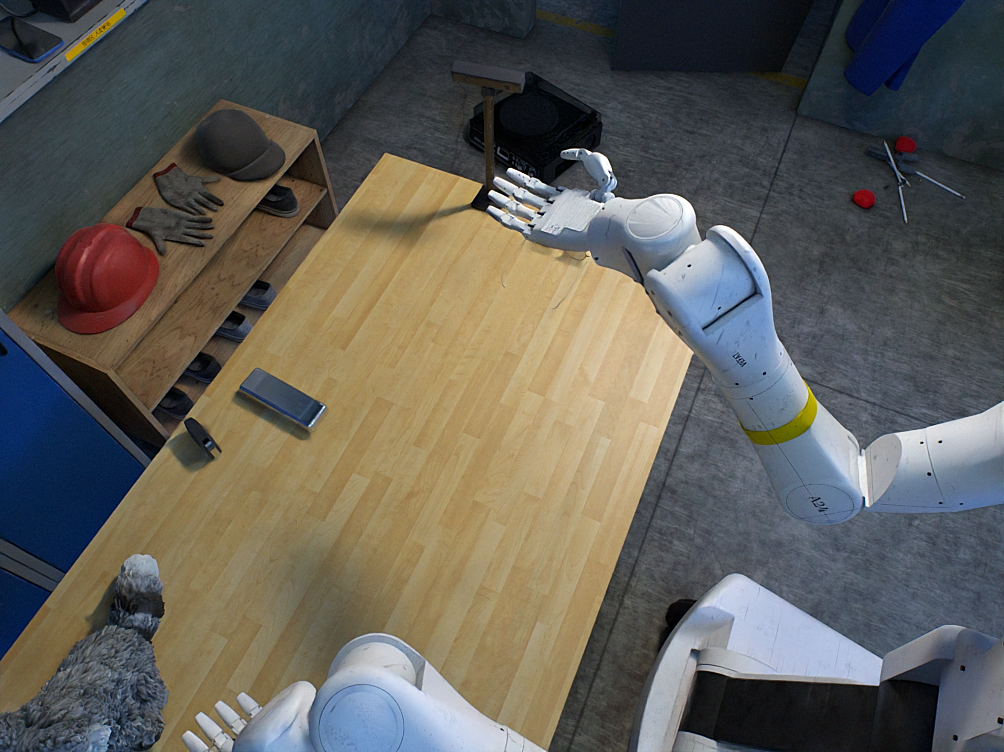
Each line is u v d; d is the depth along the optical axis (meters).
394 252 1.434
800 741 1.054
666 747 1.353
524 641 1.048
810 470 0.804
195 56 1.949
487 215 1.483
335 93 2.626
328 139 2.664
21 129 1.567
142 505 1.161
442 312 1.356
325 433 1.226
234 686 1.019
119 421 1.963
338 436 1.223
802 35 2.966
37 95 1.573
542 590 1.086
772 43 2.731
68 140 1.683
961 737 0.750
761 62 2.801
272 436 1.224
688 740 1.240
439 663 1.033
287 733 0.569
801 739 1.054
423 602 1.078
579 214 0.850
